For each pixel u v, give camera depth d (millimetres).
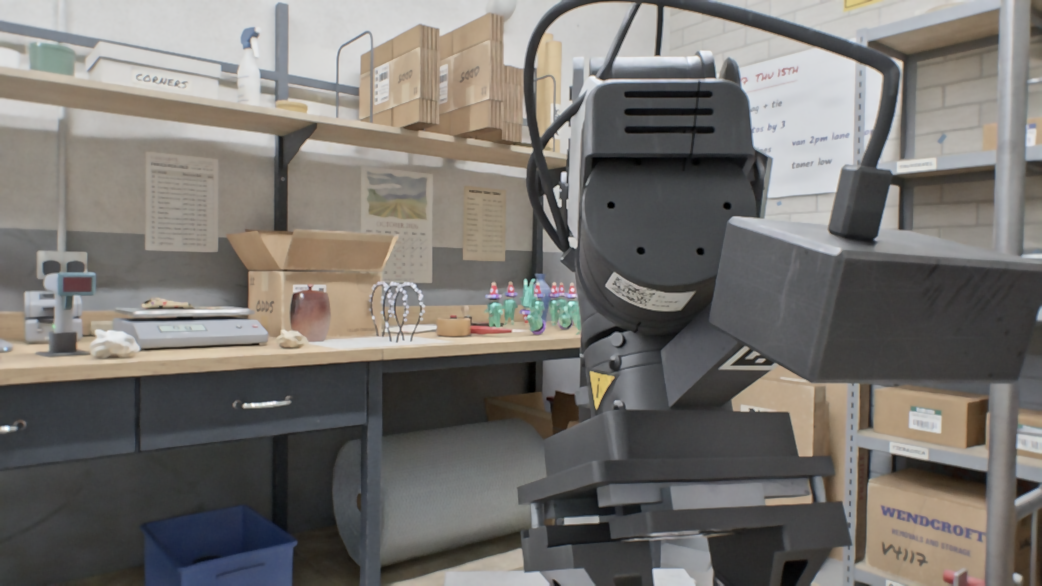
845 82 2886
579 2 224
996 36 2473
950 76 2594
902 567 2405
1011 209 662
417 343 1960
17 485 2002
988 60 2498
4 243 1969
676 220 236
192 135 2256
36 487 2029
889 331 169
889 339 169
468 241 2900
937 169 2276
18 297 1992
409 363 1935
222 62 2265
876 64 176
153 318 1903
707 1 197
